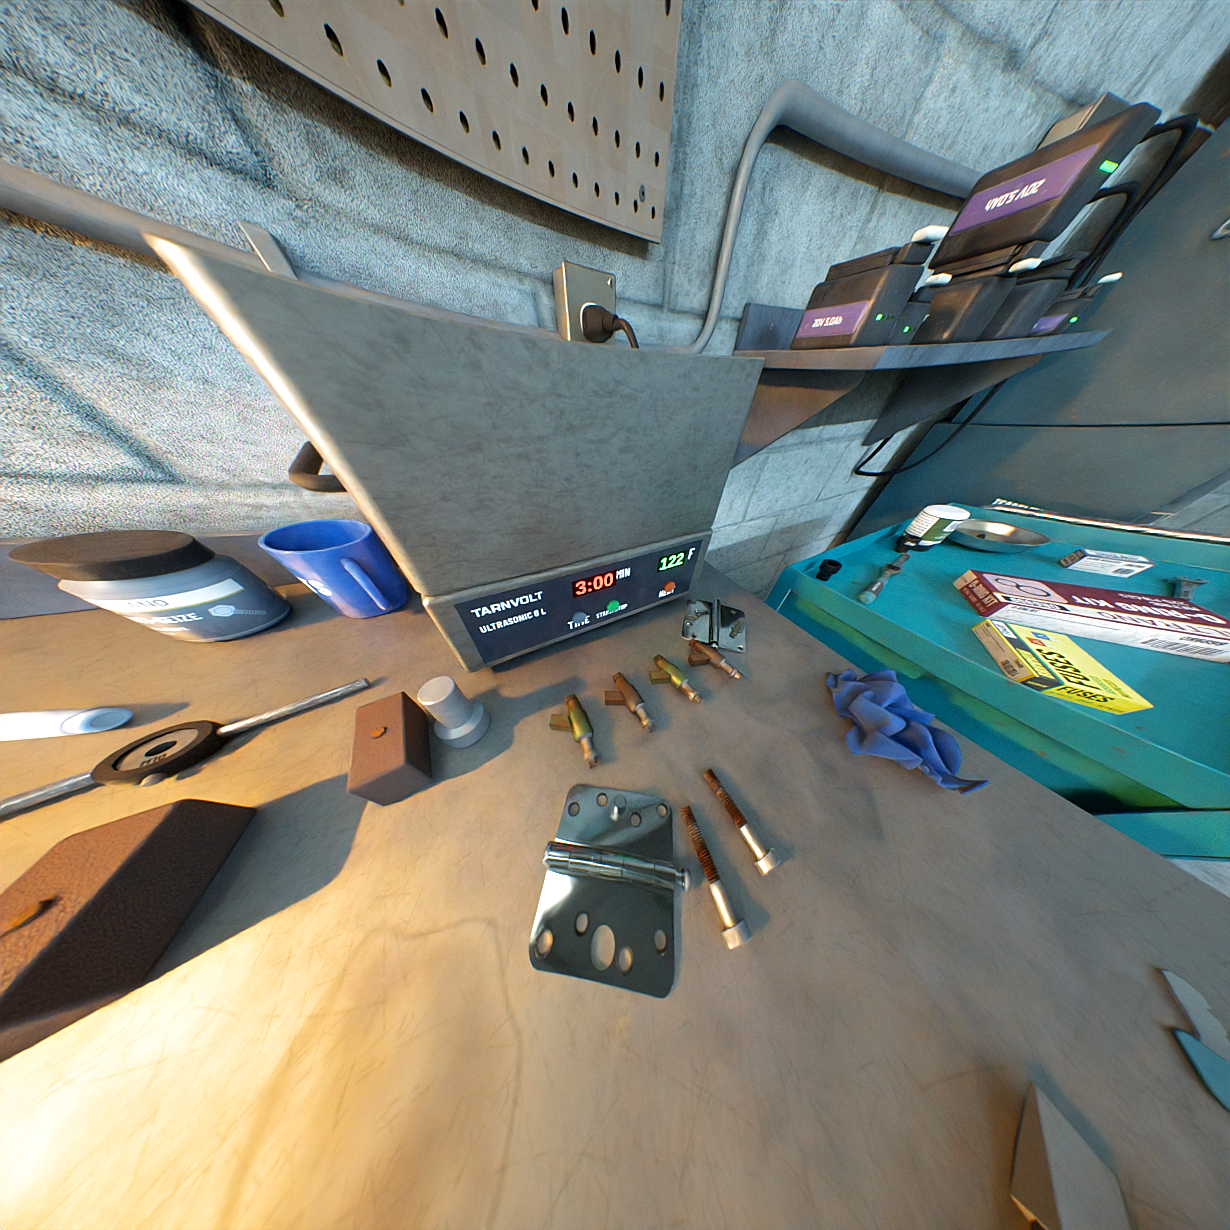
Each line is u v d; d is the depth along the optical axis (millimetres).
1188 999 198
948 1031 174
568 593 286
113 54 244
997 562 689
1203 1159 169
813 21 385
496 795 225
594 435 204
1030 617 513
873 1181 148
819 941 186
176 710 269
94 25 240
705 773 239
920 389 840
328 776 232
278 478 353
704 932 182
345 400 141
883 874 211
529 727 265
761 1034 163
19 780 237
